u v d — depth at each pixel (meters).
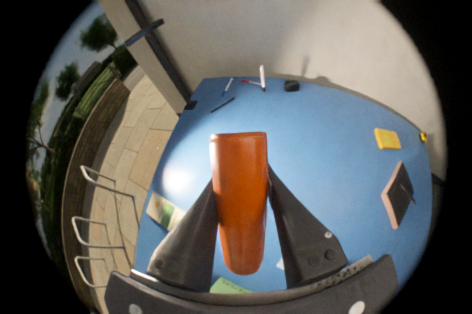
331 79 0.602
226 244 0.080
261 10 0.368
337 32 0.314
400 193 0.241
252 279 0.325
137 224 1.357
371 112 0.454
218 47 0.651
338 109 0.503
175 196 0.499
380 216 0.280
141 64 0.823
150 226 0.466
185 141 0.594
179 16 0.431
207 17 0.448
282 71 0.708
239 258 0.078
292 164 0.458
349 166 0.401
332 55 0.456
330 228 0.340
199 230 0.053
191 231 0.051
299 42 0.481
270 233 0.384
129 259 1.150
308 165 0.444
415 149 0.272
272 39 0.522
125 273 1.041
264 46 0.580
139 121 2.183
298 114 0.533
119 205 1.536
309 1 0.228
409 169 0.270
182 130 0.626
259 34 0.514
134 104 2.590
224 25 0.495
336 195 0.378
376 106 0.458
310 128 0.497
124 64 4.759
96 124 2.238
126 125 2.297
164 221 0.446
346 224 0.326
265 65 0.707
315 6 0.240
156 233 0.449
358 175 0.377
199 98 0.698
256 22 0.445
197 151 0.559
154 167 1.640
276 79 0.647
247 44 0.595
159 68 0.874
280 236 0.058
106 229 1.410
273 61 0.660
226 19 0.455
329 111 0.509
